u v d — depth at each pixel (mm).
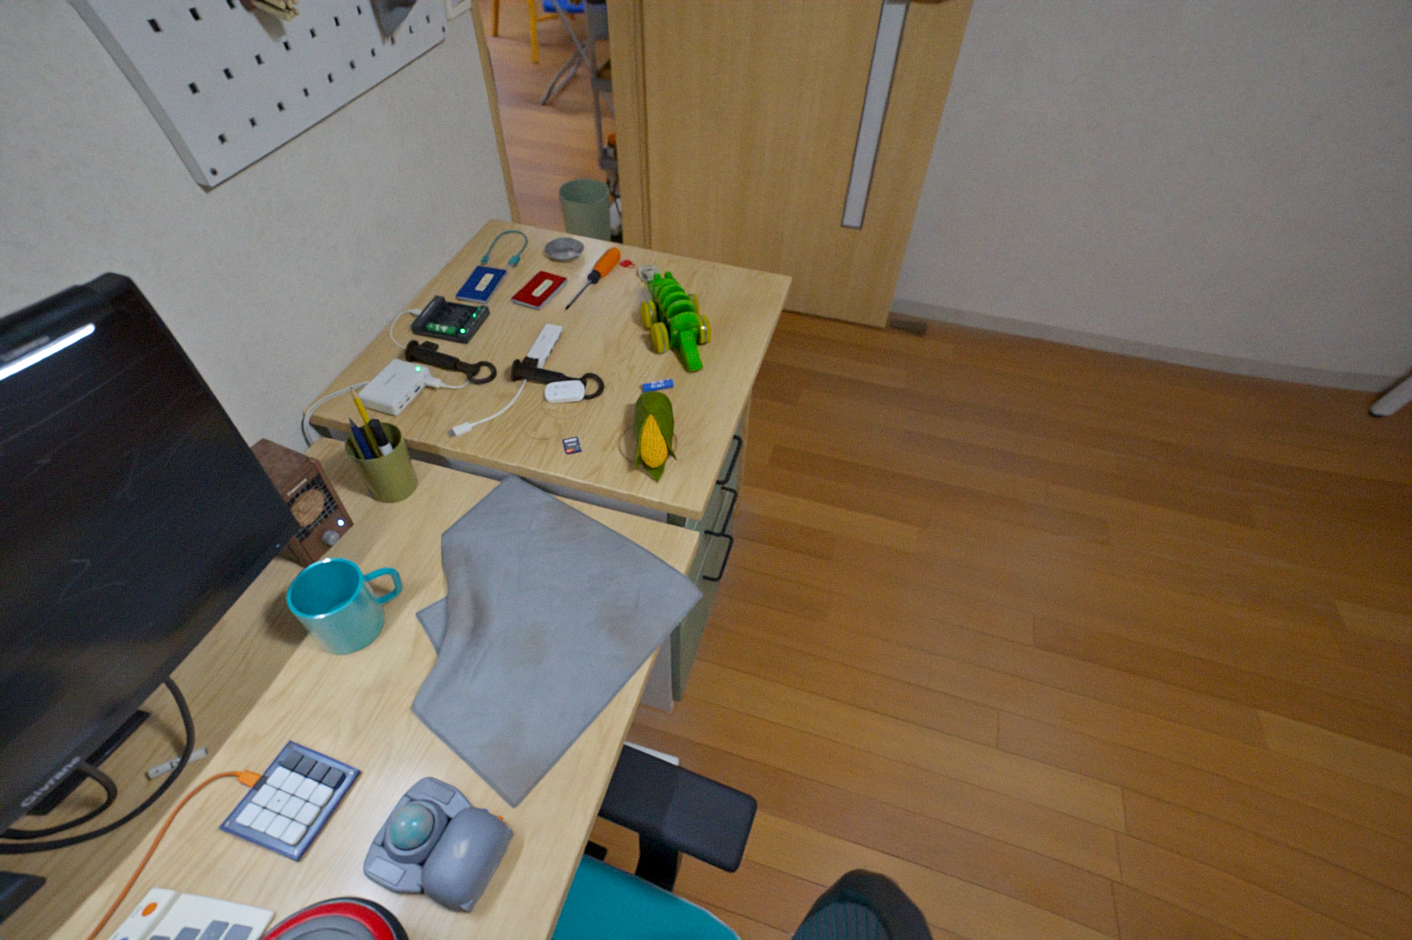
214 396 667
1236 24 1787
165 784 769
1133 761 1536
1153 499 2008
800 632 1709
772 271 2440
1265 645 1725
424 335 1235
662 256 1421
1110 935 1339
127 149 811
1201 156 1968
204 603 712
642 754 885
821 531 1907
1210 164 1976
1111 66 1880
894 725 1569
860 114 2010
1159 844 1437
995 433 2163
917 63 1885
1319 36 1786
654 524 1010
